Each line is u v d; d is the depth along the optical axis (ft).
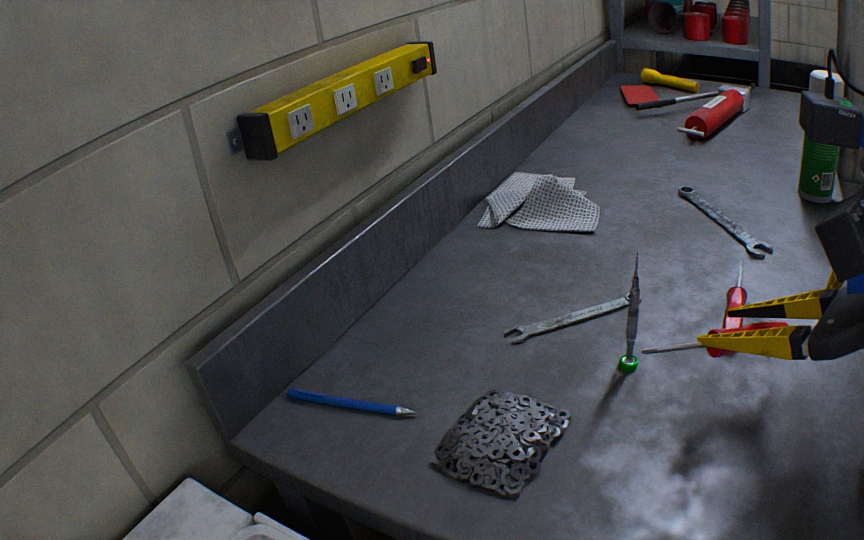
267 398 1.987
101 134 1.419
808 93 1.357
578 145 3.732
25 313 1.291
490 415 1.734
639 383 1.846
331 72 2.186
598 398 1.821
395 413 1.873
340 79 2.078
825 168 2.583
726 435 1.576
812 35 7.519
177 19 1.547
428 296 2.465
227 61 1.751
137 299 1.617
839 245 1.119
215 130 1.770
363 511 1.599
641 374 1.880
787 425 1.543
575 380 1.912
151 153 1.578
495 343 2.143
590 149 3.650
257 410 1.950
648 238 2.626
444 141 3.001
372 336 2.277
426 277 2.594
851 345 1.133
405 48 2.466
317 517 2.075
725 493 1.397
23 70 1.168
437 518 1.513
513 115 3.373
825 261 2.238
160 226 1.653
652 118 4.065
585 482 1.542
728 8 5.335
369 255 2.380
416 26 2.611
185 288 1.773
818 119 1.241
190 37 1.605
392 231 2.493
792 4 7.456
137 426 1.659
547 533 1.416
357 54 2.296
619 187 3.124
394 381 2.036
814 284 2.115
